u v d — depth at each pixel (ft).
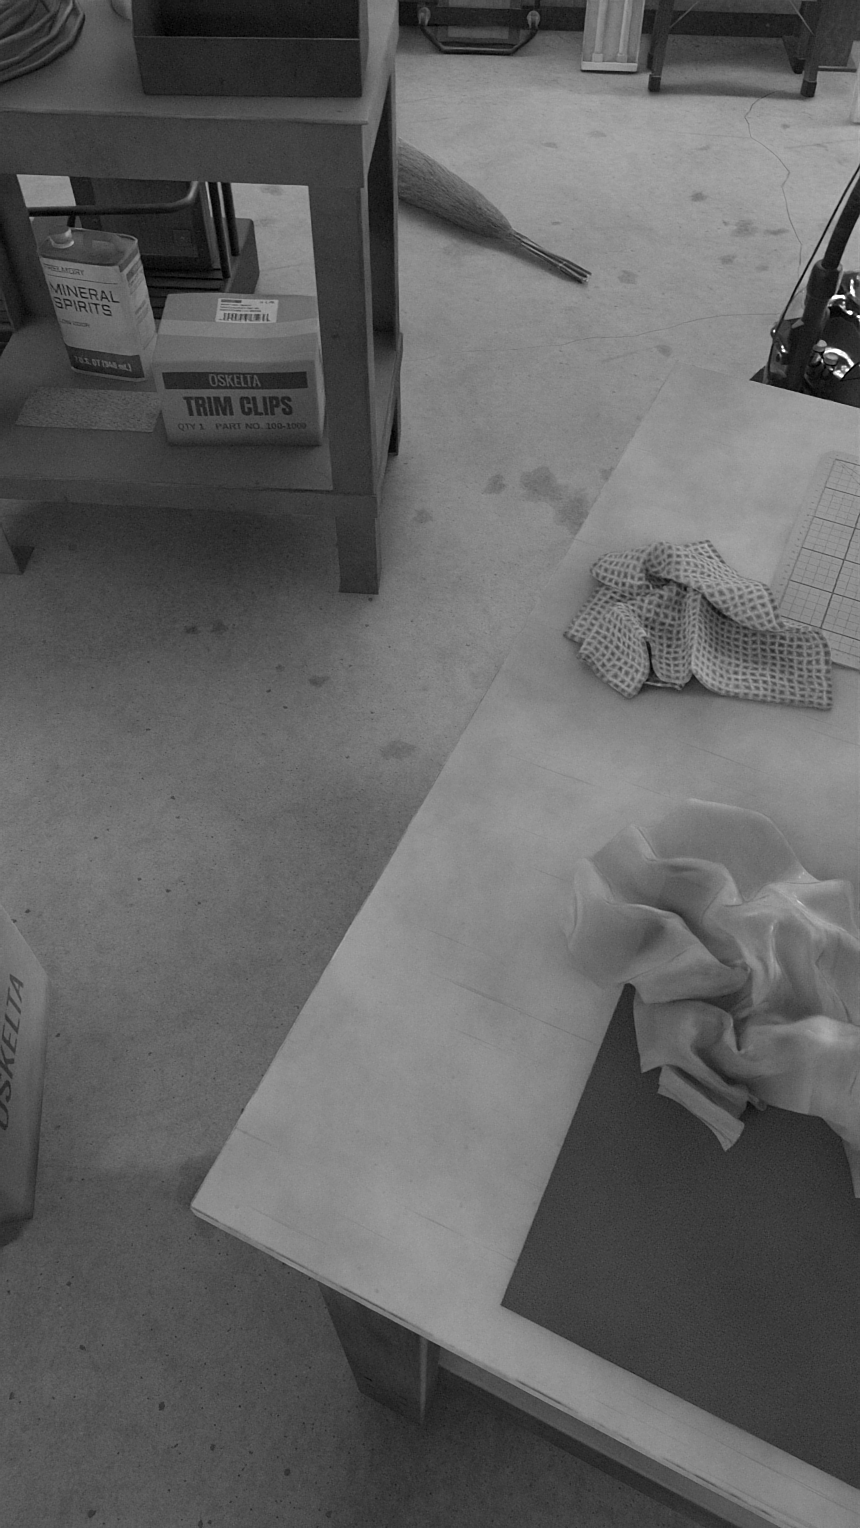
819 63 11.942
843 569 3.256
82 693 6.395
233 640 6.662
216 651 6.606
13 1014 4.572
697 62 12.102
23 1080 4.638
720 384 3.851
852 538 3.342
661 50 11.225
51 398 6.761
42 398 6.761
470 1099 2.274
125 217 8.036
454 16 11.953
